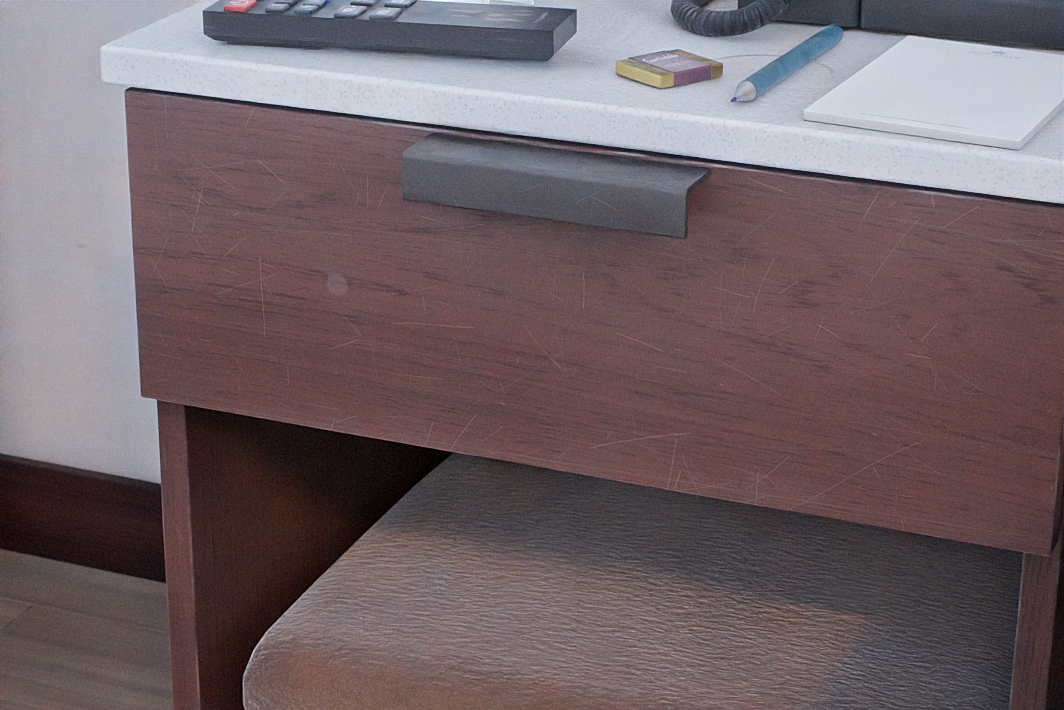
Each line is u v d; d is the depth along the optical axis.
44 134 1.820
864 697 1.335
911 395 1.134
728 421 1.174
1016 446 1.122
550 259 1.181
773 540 1.509
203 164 1.237
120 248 1.830
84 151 1.812
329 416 1.260
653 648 1.384
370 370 1.241
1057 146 1.083
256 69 1.201
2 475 1.933
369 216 1.211
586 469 1.213
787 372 1.154
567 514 1.542
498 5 1.230
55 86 1.802
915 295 1.116
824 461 1.162
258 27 1.221
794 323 1.144
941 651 1.389
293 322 1.249
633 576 1.462
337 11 1.212
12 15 1.795
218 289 1.260
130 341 1.855
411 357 1.229
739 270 1.145
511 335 1.203
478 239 1.192
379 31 1.205
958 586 1.465
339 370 1.248
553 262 1.181
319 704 1.379
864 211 1.111
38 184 1.838
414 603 1.434
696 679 1.352
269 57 1.212
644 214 1.116
